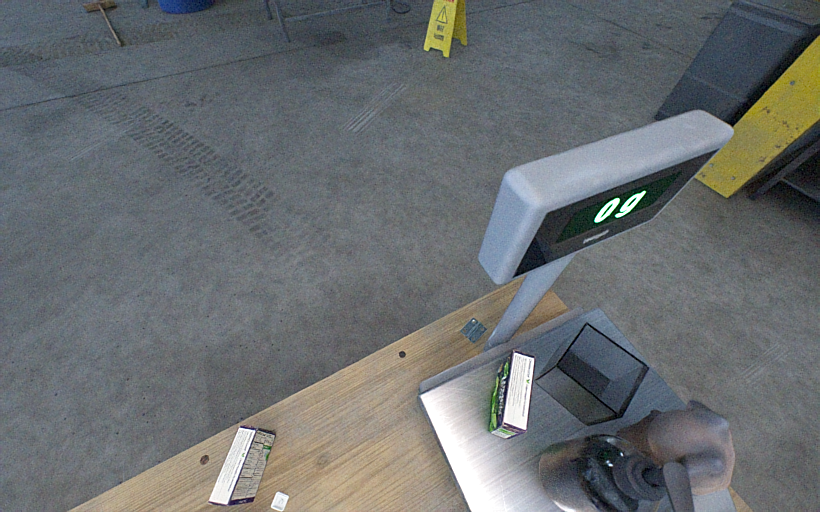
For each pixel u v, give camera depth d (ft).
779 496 3.677
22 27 10.970
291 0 12.721
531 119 8.054
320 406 1.643
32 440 3.924
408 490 1.445
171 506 1.404
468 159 7.120
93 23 11.225
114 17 11.552
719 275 5.413
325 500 1.422
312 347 4.628
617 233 0.902
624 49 10.442
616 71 9.566
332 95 8.621
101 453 3.853
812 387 4.376
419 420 1.610
